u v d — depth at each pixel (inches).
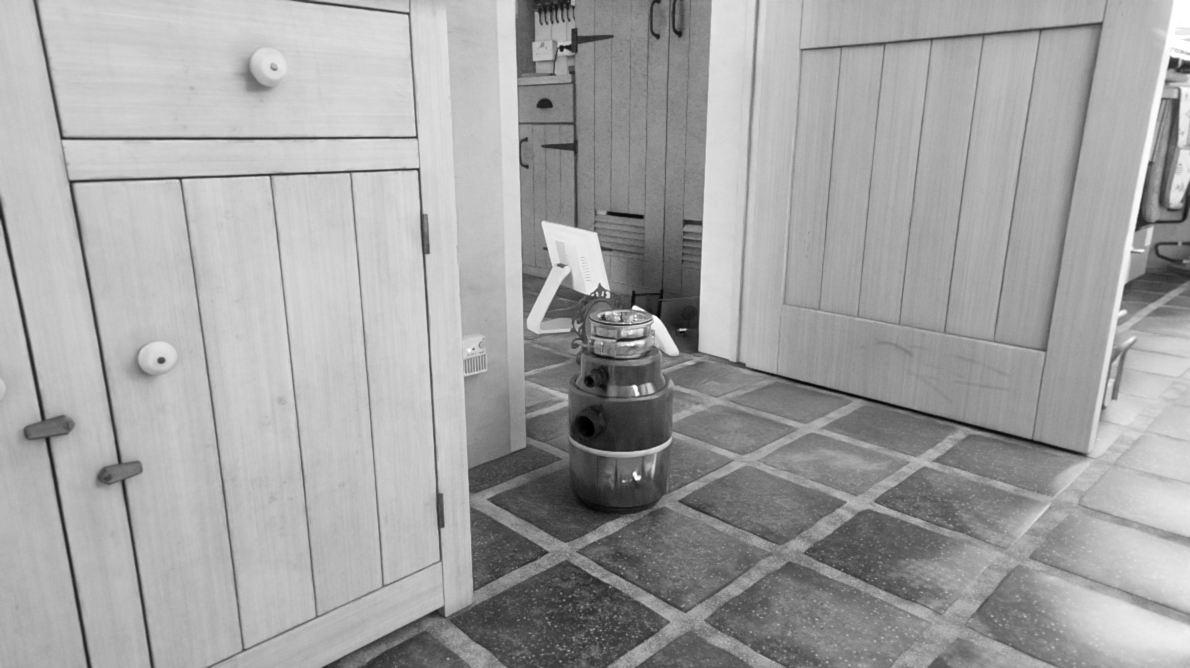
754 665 40.15
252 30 30.96
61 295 28.17
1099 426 71.78
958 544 51.60
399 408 39.01
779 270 82.50
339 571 38.37
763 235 83.12
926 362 73.03
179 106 29.65
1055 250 64.20
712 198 89.27
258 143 31.89
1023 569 48.81
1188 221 146.74
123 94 28.35
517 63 151.73
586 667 39.84
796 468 62.74
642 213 119.97
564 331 103.72
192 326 31.42
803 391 80.84
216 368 32.39
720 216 88.93
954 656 40.86
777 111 79.28
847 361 78.79
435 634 42.56
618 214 137.00
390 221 36.71
